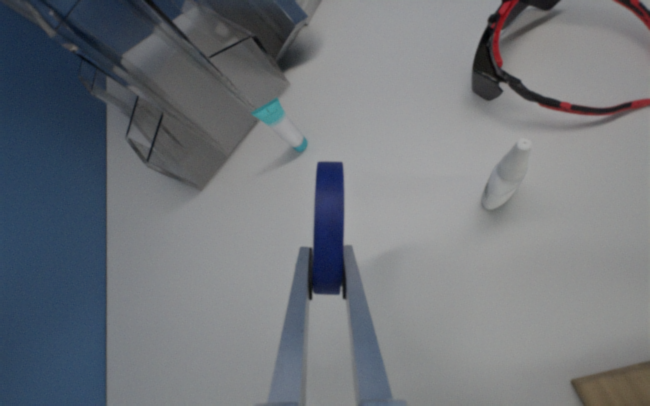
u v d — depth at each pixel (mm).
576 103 325
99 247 525
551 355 273
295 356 133
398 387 310
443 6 423
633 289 266
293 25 421
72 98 599
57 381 398
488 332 295
